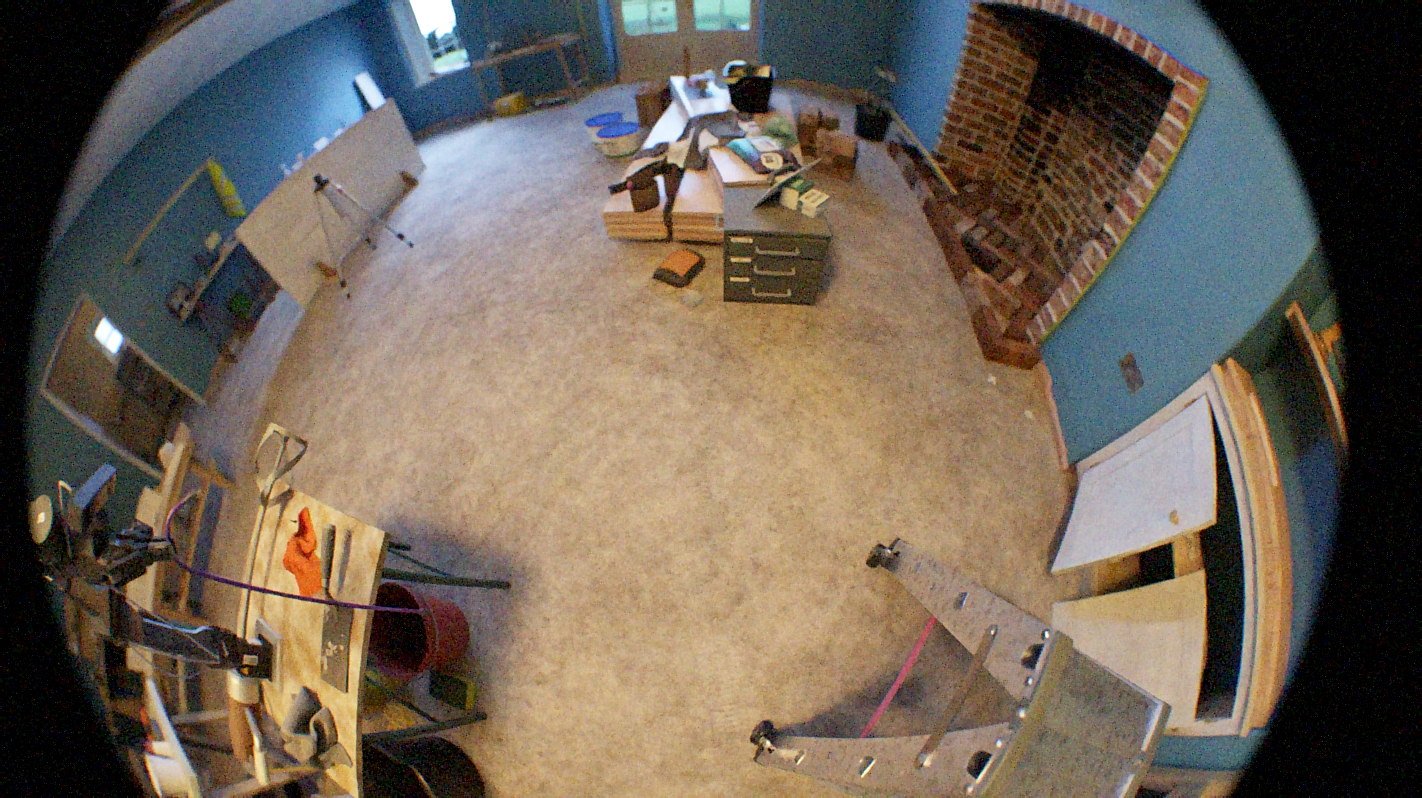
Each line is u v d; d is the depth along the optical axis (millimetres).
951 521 1004
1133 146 613
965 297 1403
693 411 1253
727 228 1149
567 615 977
